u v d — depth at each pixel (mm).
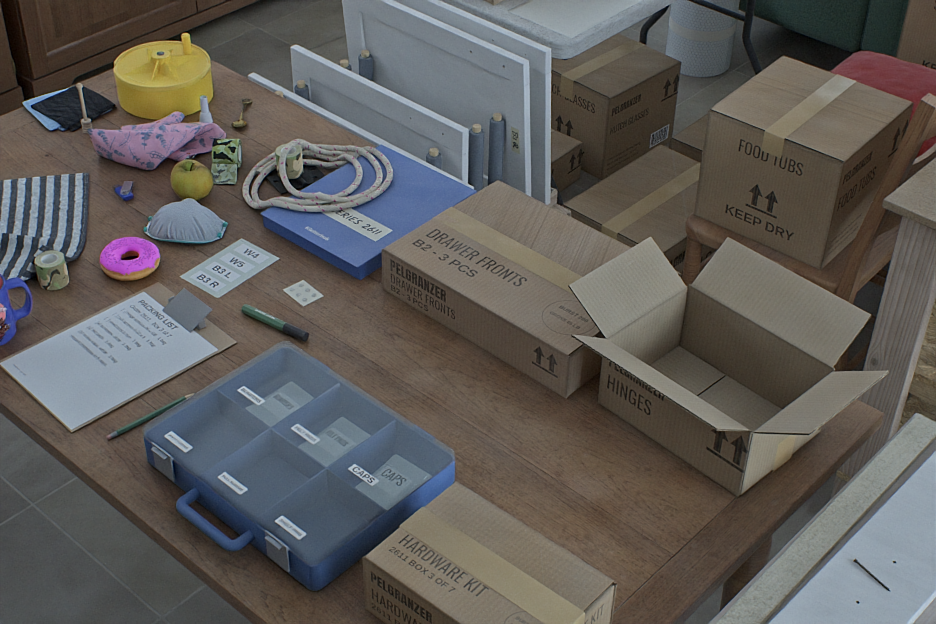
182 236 2510
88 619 2807
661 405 2095
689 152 3697
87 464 2086
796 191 2953
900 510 1959
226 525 1994
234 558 1946
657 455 2122
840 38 4459
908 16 3612
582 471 2092
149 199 2642
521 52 3027
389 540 1834
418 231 2420
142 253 2452
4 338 2296
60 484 3101
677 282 2236
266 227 2574
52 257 2421
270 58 4662
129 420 2163
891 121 2974
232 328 2344
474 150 3049
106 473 2072
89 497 3071
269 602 1886
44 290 2416
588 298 2151
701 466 2086
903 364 2687
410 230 2521
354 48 3324
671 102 4184
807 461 2117
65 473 3128
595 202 3469
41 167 2723
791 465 2110
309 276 2461
